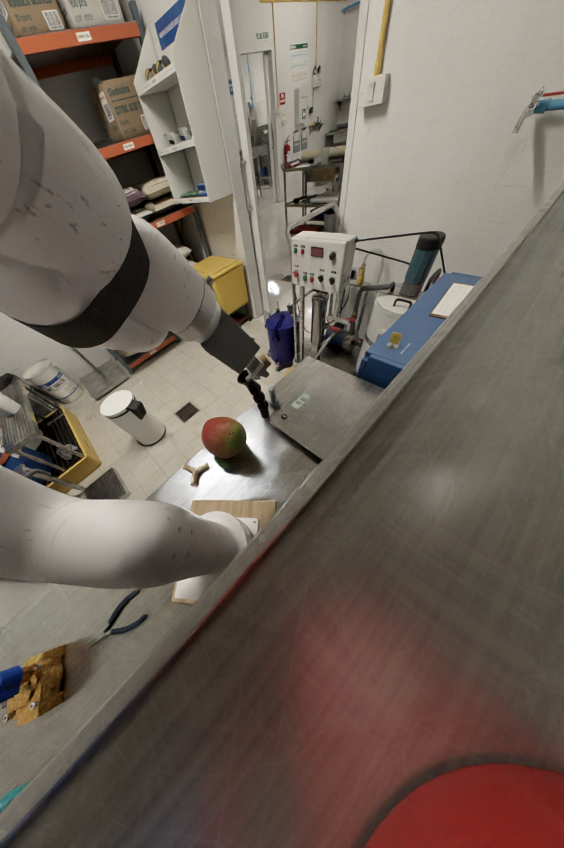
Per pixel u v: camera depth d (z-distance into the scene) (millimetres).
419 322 569
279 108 4100
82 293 133
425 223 1002
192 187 1746
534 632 51
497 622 54
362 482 79
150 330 216
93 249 120
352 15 3845
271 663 58
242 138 1371
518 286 124
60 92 1320
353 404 505
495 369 95
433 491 73
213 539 247
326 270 1003
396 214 1051
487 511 67
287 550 72
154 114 1370
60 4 994
